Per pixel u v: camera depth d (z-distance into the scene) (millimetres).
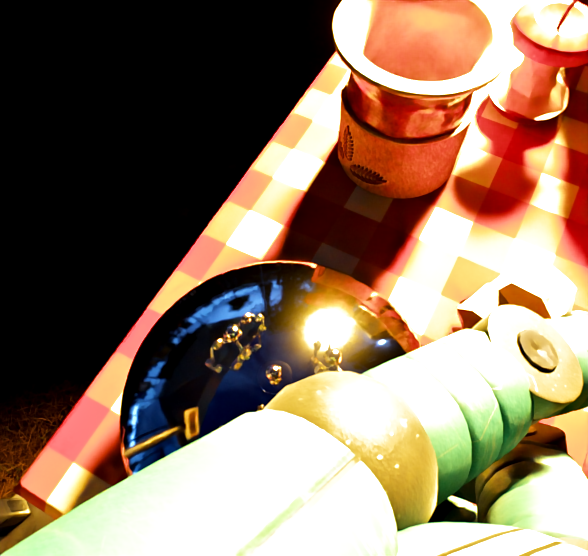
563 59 306
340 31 268
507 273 283
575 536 54
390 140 291
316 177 345
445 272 311
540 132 362
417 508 50
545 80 340
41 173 1483
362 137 301
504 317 75
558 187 340
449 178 344
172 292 306
